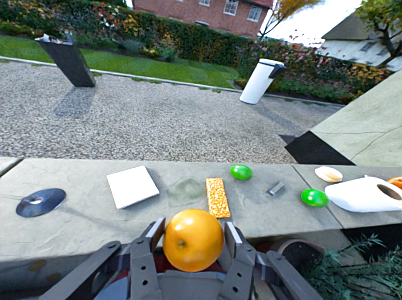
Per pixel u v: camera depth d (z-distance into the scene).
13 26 3.056
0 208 0.214
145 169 0.301
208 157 0.977
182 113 1.464
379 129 0.666
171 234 0.116
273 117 1.821
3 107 1.038
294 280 0.067
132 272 0.063
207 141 1.131
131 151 0.898
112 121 1.131
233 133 1.307
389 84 0.641
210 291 0.059
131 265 0.067
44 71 1.757
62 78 1.674
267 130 1.481
